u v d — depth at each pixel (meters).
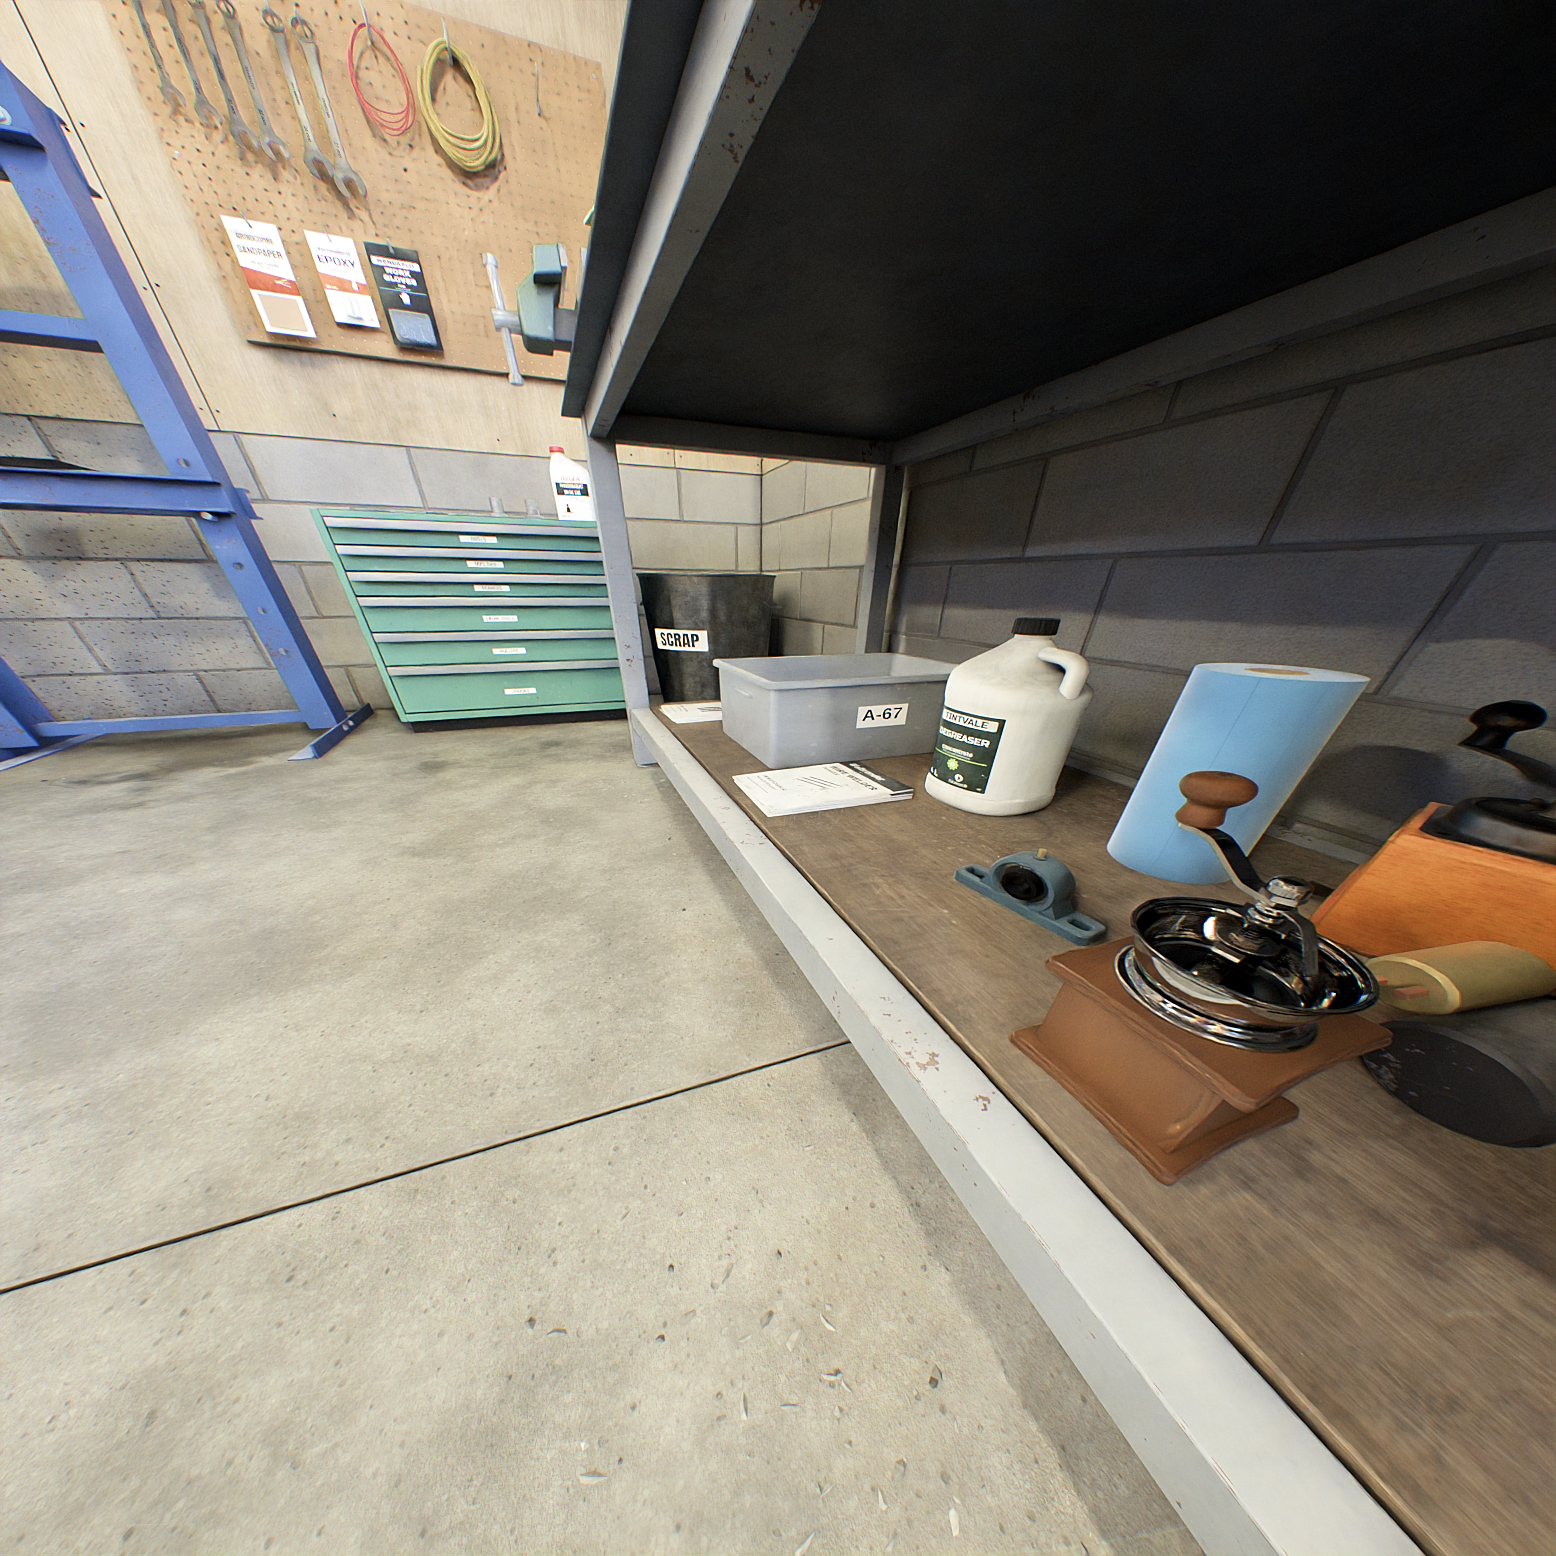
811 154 0.379
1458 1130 0.283
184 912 0.751
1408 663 0.575
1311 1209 0.255
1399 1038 0.302
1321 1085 0.319
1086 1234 0.245
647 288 0.474
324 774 1.291
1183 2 0.278
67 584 1.505
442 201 1.337
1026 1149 0.281
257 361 1.396
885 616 1.354
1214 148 0.370
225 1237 0.380
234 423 1.442
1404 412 0.538
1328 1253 0.238
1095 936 0.438
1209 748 0.471
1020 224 0.449
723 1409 0.304
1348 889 0.425
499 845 0.952
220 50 1.128
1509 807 0.388
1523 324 0.467
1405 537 0.557
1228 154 0.375
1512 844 0.362
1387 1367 0.203
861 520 1.432
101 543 1.483
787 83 0.326
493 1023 0.567
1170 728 0.507
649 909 0.769
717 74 0.282
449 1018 0.573
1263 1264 0.234
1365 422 0.564
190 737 1.581
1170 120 0.348
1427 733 0.571
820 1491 0.276
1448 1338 0.211
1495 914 0.368
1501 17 0.284
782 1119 0.469
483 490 1.697
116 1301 0.346
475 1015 0.578
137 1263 0.365
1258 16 0.285
